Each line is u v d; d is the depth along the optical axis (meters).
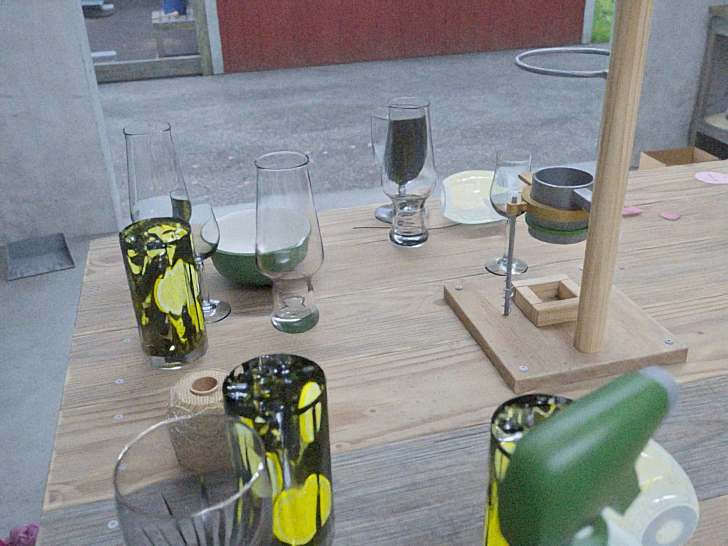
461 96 5.393
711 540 0.563
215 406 0.602
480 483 0.624
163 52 6.428
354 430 0.691
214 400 0.605
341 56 6.509
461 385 0.749
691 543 0.561
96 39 8.125
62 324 2.633
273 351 0.815
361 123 4.830
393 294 0.923
